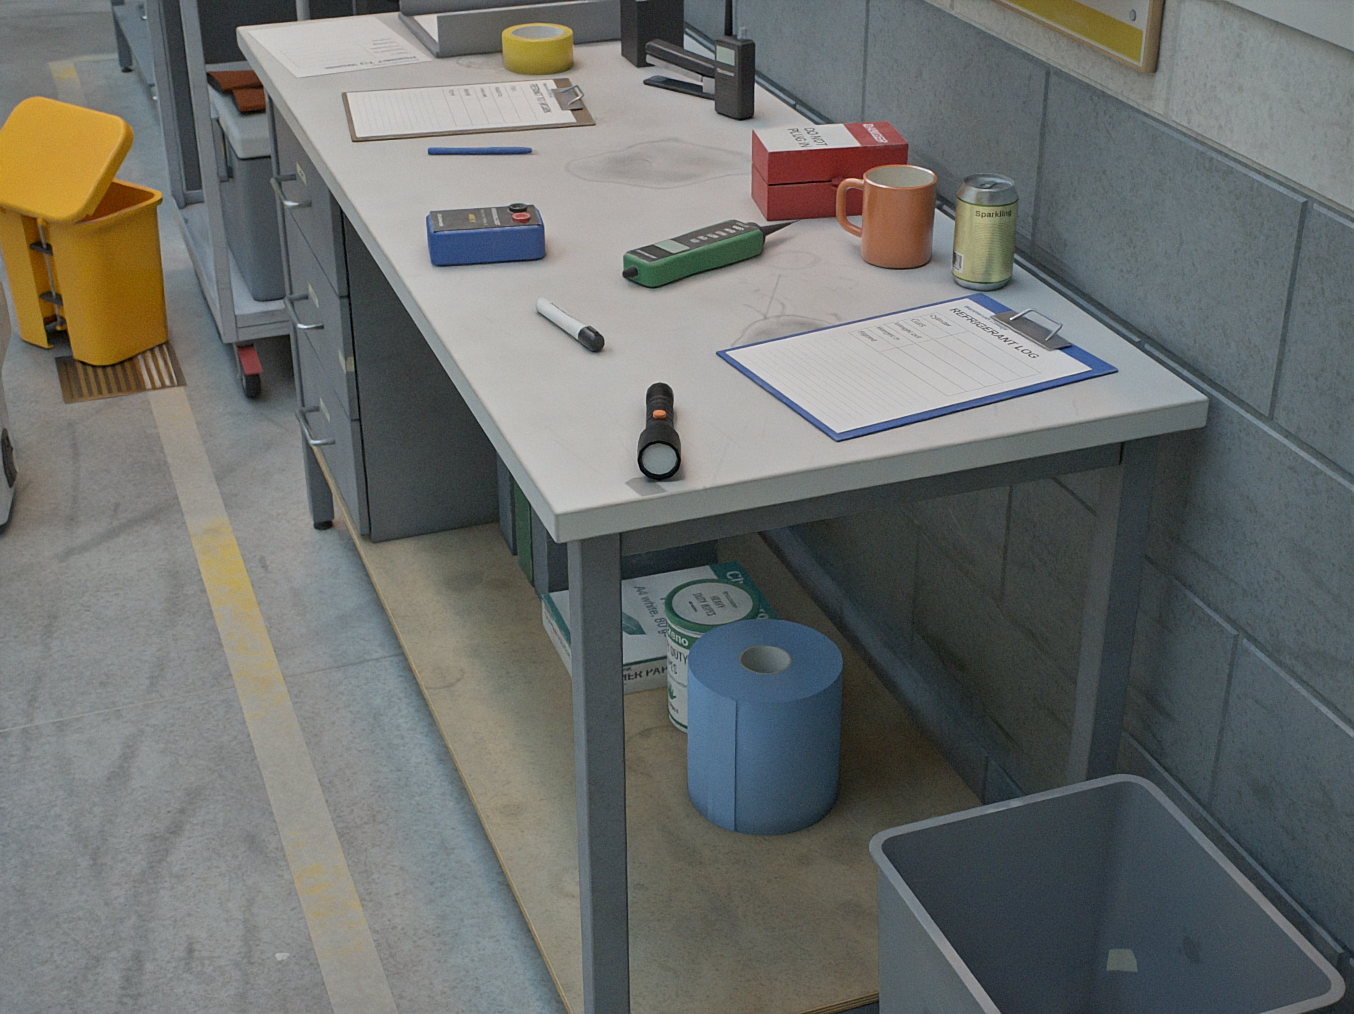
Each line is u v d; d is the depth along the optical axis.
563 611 2.733
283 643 3.161
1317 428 1.738
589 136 2.590
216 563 3.390
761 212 2.321
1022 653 2.356
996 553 2.377
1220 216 1.821
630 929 2.217
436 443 2.972
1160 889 1.944
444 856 2.675
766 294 2.095
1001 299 2.080
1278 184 1.736
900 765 2.494
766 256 2.196
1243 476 1.858
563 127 2.624
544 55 2.839
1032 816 1.933
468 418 2.971
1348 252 1.656
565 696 2.637
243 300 4.043
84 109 4.035
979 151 2.245
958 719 2.572
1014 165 2.173
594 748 1.830
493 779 2.472
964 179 2.076
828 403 1.842
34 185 4.001
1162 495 2.000
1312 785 1.836
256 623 3.214
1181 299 1.906
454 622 2.807
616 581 1.752
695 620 2.479
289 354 4.187
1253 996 1.814
